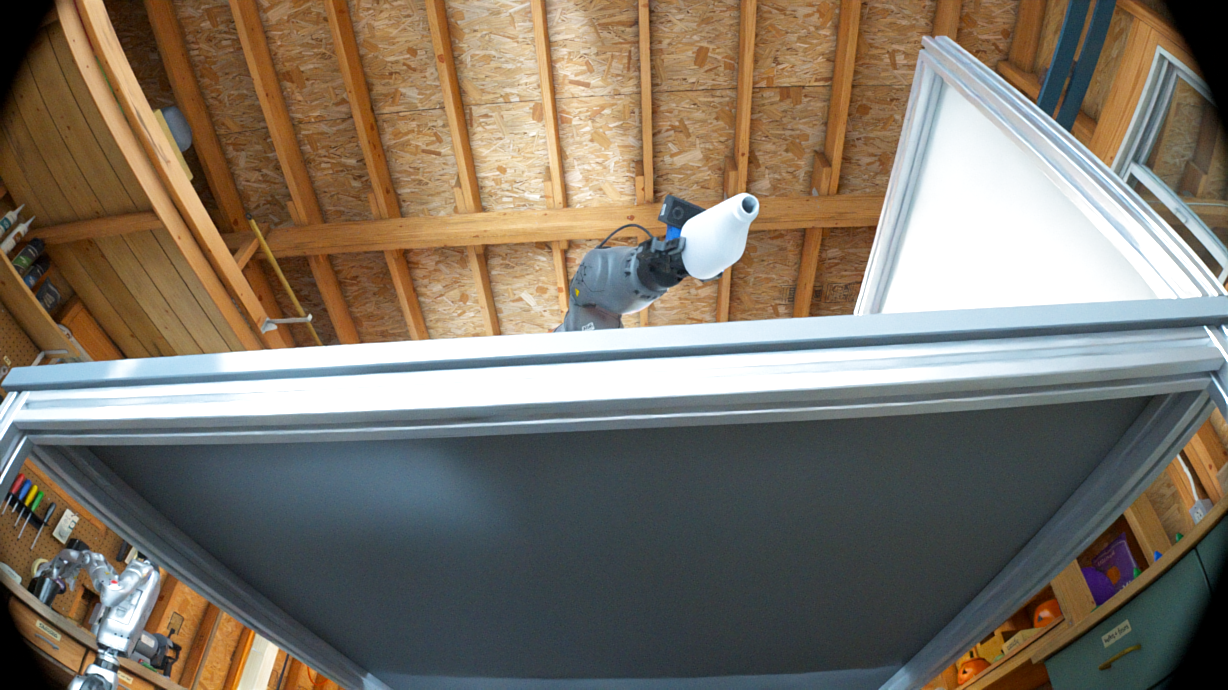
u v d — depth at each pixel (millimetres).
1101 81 1734
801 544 723
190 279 2236
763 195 2619
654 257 922
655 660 1086
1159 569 869
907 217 1185
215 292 2211
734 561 759
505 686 1254
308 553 769
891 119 2394
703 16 2188
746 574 789
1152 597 888
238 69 2309
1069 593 1386
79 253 2129
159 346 2525
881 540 717
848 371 460
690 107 2398
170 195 1956
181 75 2227
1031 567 725
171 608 2830
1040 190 746
